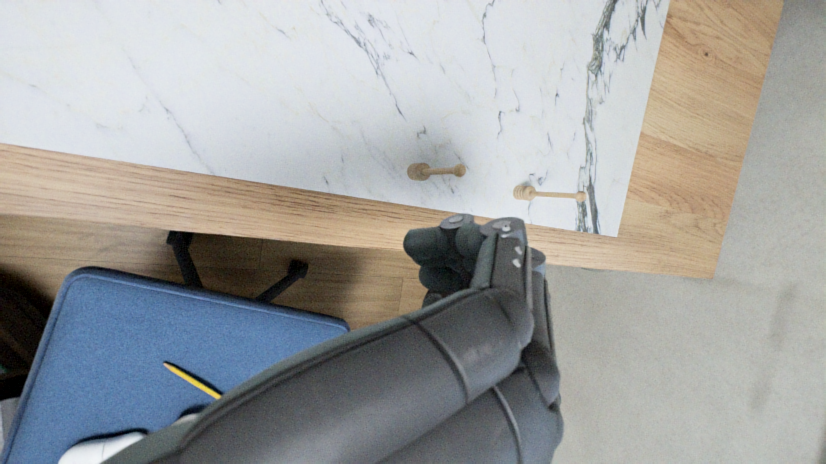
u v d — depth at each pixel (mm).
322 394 69
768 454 703
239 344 624
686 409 838
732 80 649
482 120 442
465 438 79
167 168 319
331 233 390
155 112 307
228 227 347
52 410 524
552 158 499
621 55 521
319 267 1122
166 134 312
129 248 911
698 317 836
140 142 306
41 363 523
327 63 357
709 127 643
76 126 287
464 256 145
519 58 450
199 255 979
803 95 712
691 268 693
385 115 390
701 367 820
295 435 65
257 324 633
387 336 79
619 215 577
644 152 581
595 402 1050
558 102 487
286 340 653
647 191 600
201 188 332
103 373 541
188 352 589
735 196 795
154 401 578
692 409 827
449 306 85
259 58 332
